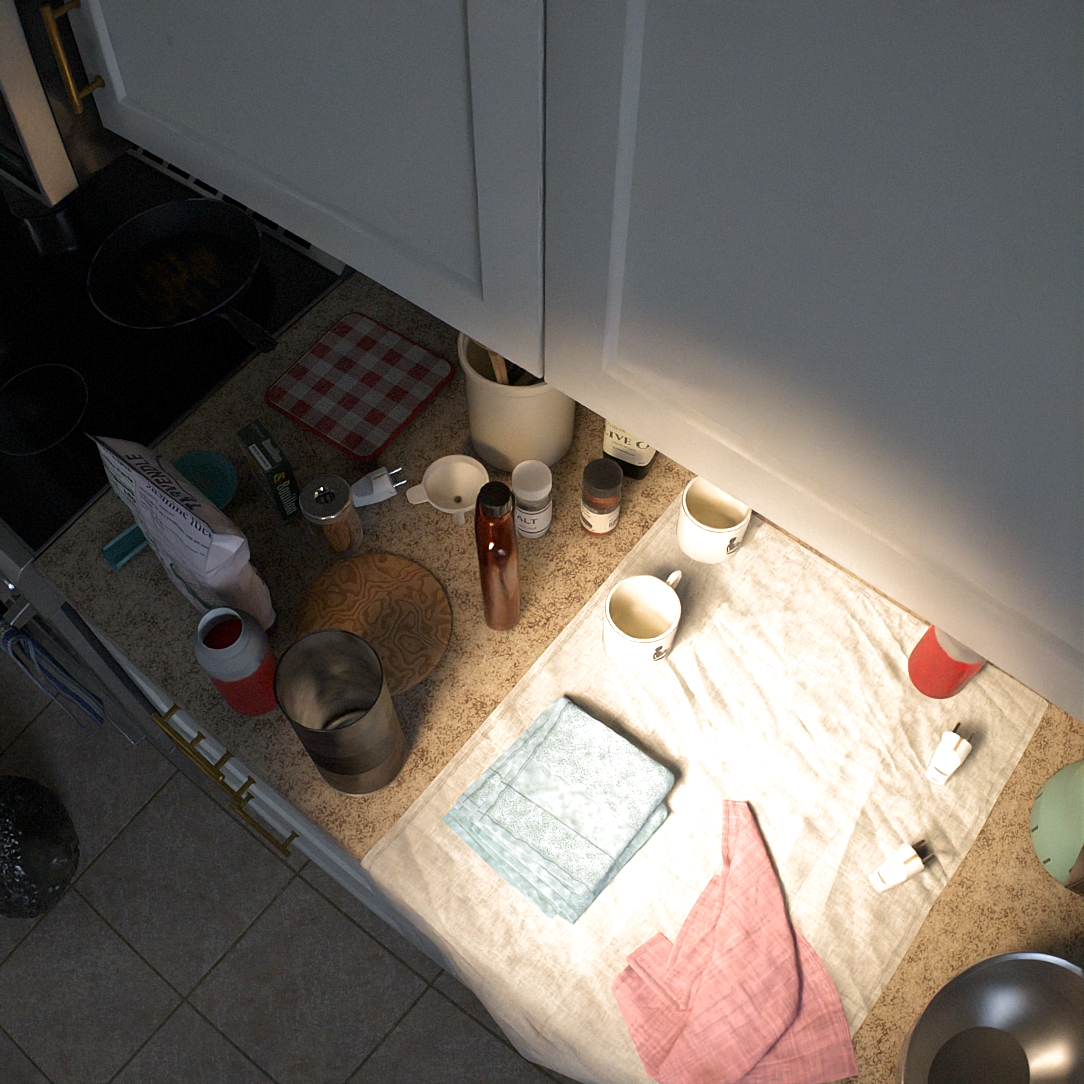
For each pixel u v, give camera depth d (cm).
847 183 50.0
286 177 84.2
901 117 45.1
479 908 104.6
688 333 66.7
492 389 117.1
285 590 123.1
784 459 69.5
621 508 128.8
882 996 99.7
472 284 78.1
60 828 181.1
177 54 80.5
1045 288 46.5
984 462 57.5
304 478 130.9
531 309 74.4
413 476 131.1
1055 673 64.8
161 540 106.4
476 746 113.6
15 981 181.8
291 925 190.4
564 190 62.9
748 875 104.7
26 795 180.0
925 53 41.8
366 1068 177.1
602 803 107.2
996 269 47.7
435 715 115.5
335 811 109.9
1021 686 116.7
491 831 106.6
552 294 71.5
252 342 134.3
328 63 69.2
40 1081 171.8
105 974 183.9
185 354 140.9
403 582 122.6
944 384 55.4
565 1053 104.1
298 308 144.8
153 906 191.3
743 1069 94.0
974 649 68.9
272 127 79.8
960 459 58.6
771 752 113.2
